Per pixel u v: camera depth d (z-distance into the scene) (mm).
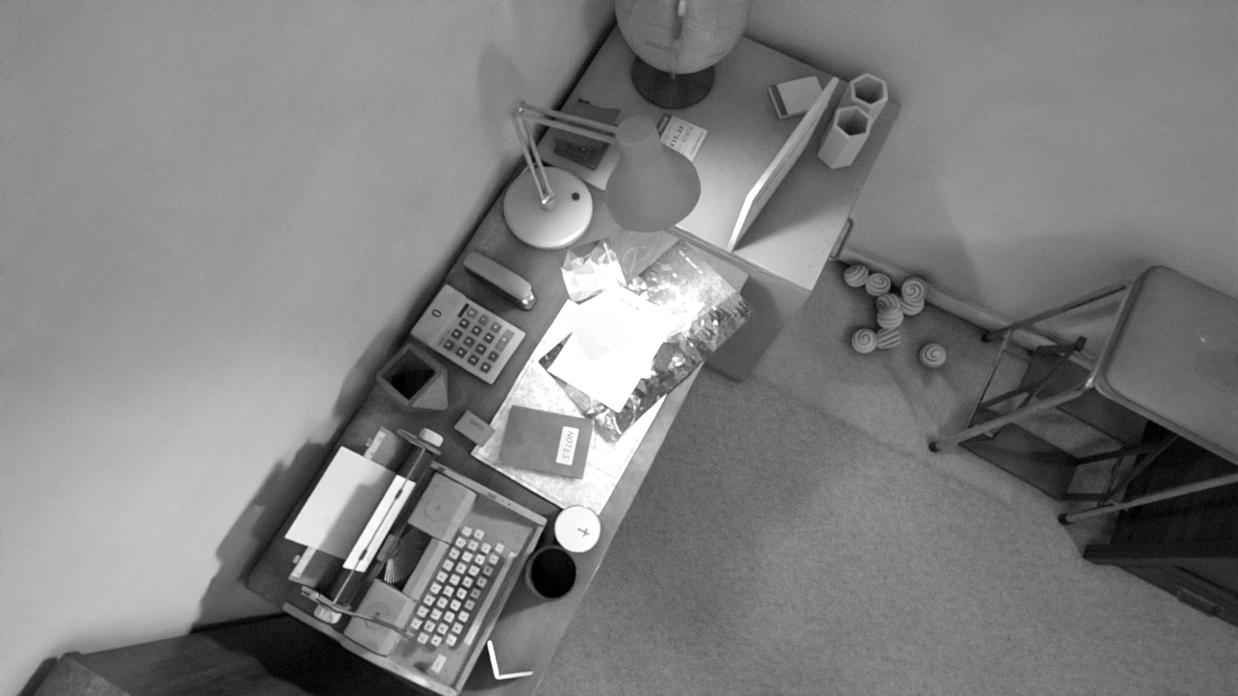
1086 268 1631
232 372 859
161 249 670
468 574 1095
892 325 1937
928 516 1879
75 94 528
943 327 2035
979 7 1200
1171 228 1414
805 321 2034
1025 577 1839
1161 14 1073
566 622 1105
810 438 1935
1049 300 1798
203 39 605
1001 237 1677
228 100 659
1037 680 1768
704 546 1847
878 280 2011
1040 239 1619
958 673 1769
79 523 745
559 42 1288
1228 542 1444
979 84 1333
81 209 576
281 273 855
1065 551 1859
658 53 1207
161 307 705
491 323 1229
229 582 1110
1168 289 1373
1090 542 1867
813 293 2060
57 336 612
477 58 1043
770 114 1404
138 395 734
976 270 1834
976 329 2035
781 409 1957
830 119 1403
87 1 505
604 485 1163
